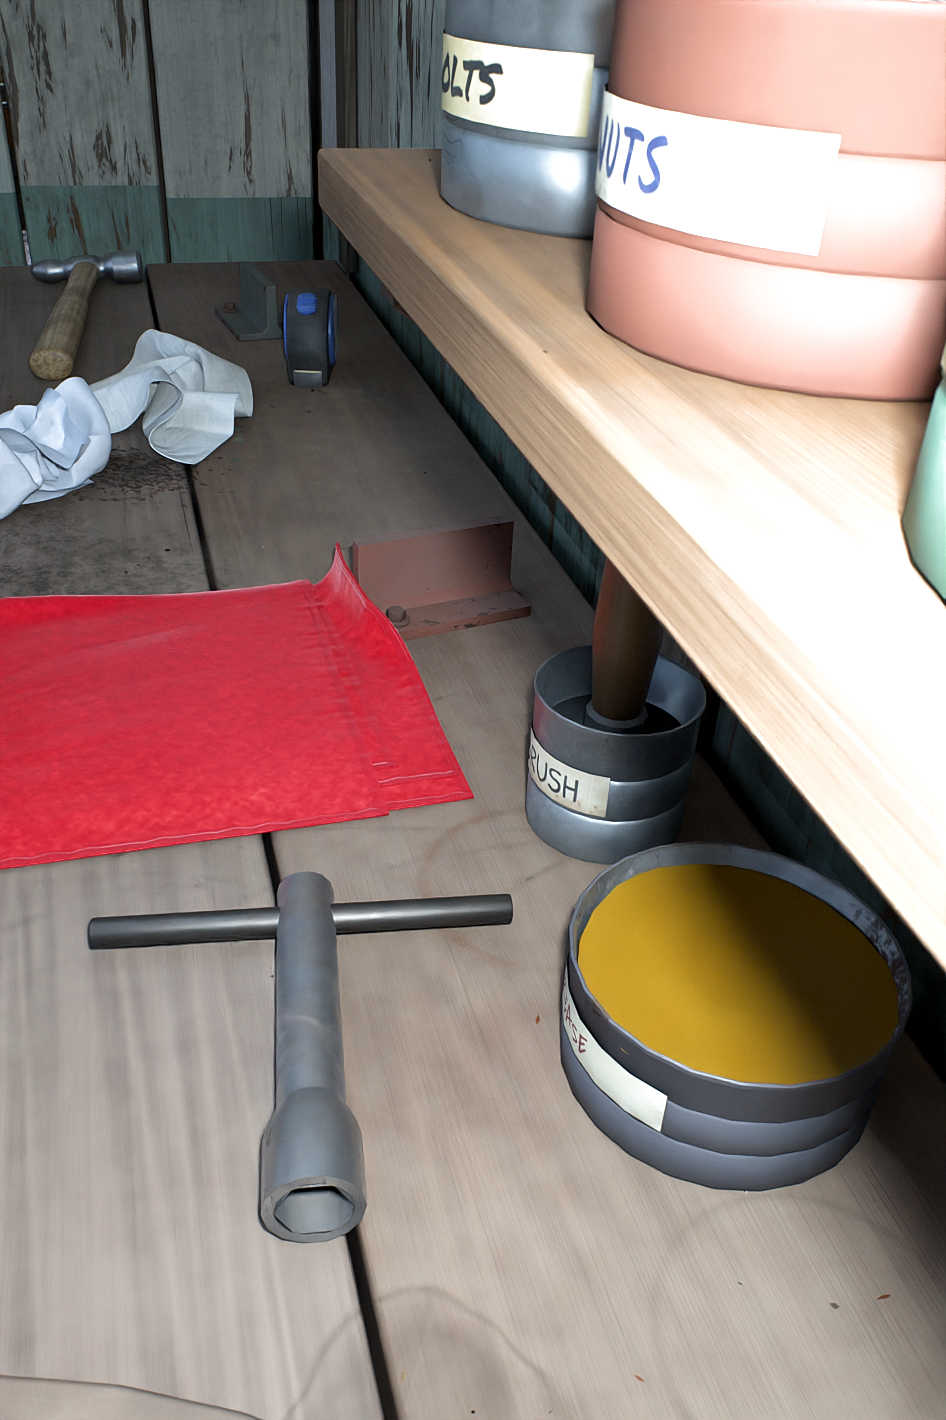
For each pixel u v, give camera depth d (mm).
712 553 164
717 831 503
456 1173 360
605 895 407
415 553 628
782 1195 359
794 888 412
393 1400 308
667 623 180
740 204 205
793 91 193
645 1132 357
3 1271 328
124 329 1049
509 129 310
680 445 194
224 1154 362
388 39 1017
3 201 1324
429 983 424
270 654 595
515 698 581
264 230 1414
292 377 939
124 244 1381
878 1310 330
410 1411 303
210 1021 405
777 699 151
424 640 624
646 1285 333
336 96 1194
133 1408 198
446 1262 336
